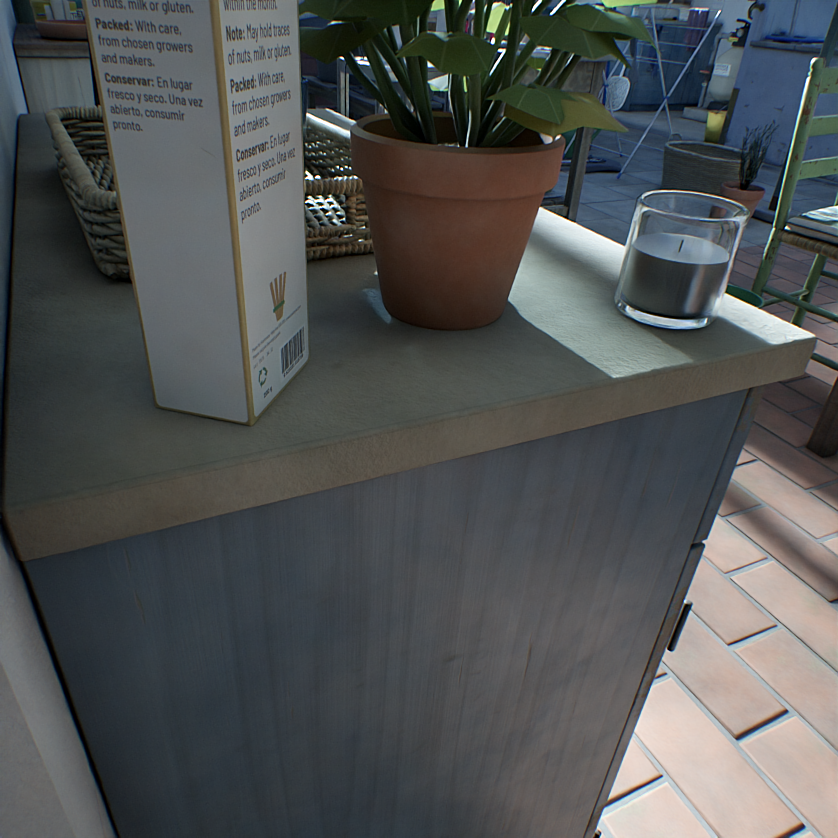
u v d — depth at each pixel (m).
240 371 0.293
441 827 0.580
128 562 0.302
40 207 0.578
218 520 0.312
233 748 0.403
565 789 0.654
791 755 1.076
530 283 0.480
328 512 0.338
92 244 0.473
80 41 1.340
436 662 0.447
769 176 4.815
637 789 1.021
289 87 0.282
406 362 0.369
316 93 4.536
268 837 0.470
